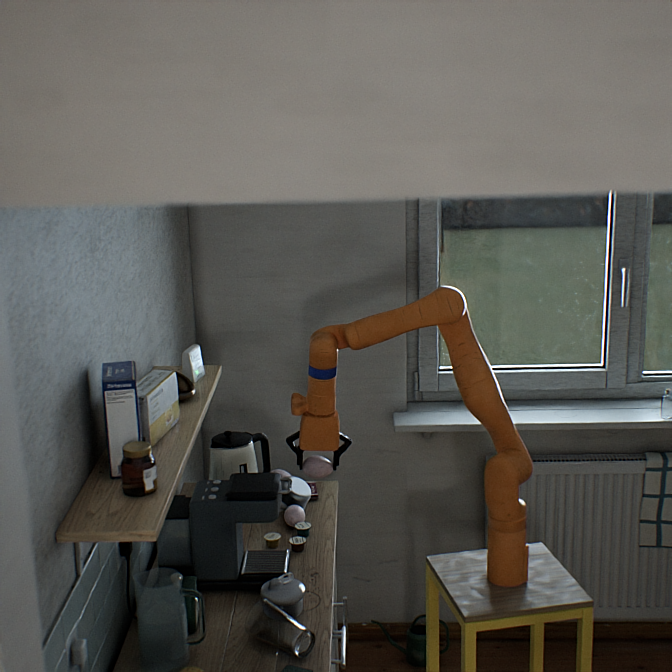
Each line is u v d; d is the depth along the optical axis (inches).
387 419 156.12
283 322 152.59
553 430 155.86
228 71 35.88
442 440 156.77
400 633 165.01
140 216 116.46
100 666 94.46
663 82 35.60
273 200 37.01
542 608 102.77
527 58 35.50
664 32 35.18
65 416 85.90
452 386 157.86
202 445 157.51
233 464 124.01
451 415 153.70
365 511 160.18
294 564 114.66
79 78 36.09
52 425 82.31
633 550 156.44
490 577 107.44
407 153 36.45
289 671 93.73
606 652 160.43
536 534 156.32
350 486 159.16
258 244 149.63
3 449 42.67
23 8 35.53
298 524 121.05
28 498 76.21
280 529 122.60
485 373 104.02
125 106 36.29
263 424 156.88
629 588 158.22
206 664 97.37
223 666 97.00
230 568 108.52
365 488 159.17
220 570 108.61
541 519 155.44
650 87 35.65
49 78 36.12
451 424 150.50
